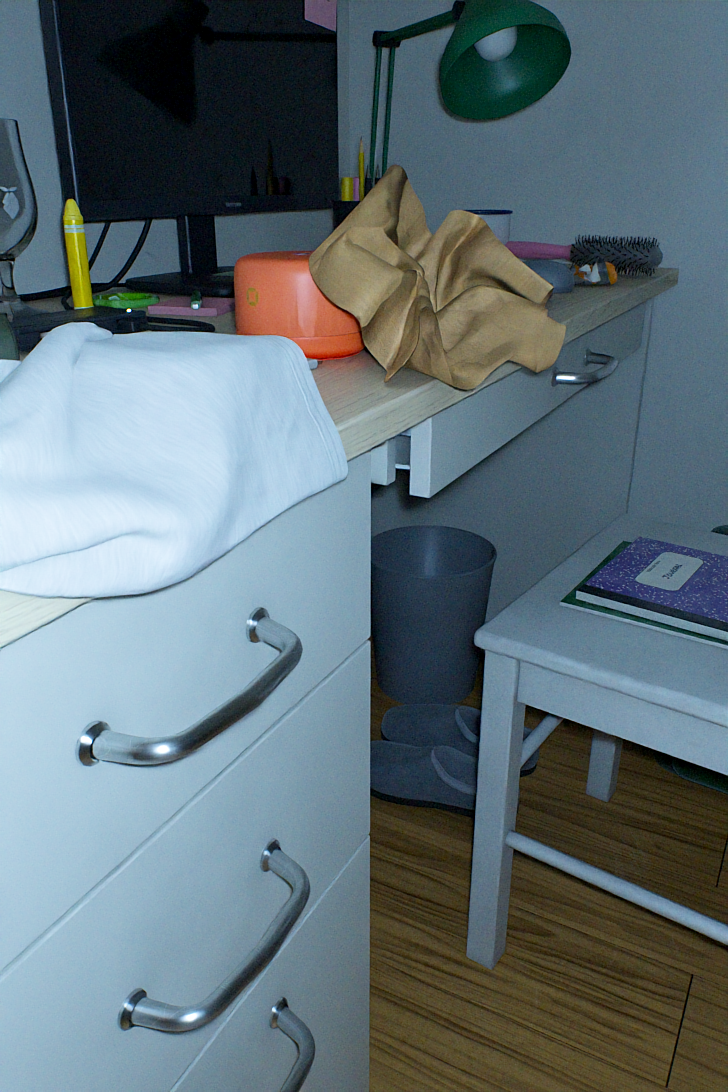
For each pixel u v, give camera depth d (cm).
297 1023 60.2
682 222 135.5
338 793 64.0
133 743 38.4
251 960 48.0
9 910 36.7
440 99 146.4
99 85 87.3
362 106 153.2
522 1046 95.6
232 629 47.6
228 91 103.3
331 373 63.0
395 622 150.4
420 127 149.6
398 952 107.2
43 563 31.9
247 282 65.7
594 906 114.0
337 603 58.1
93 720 39.1
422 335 59.4
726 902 114.6
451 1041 96.2
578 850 123.4
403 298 61.0
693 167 132.2
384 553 162.9
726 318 137.2
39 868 37.8
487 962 104.5
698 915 87.0
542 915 112.6
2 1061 38.0
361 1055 79.1
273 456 44.1
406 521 171.9
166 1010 45.1
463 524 166.1
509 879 102.1
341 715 61.9
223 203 106.5
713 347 139.6
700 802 132.9
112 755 38.4
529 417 88.0
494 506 161.6
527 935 109.6
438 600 146.0
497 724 91.9
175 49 94.9
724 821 129.0
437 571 167.3
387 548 163.2
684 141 131.6
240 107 105.6
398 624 150.2
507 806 95.8
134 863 43.7
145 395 39.7
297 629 54.0
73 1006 41.6
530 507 158.3
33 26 95.7
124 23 88.4
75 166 86.8
